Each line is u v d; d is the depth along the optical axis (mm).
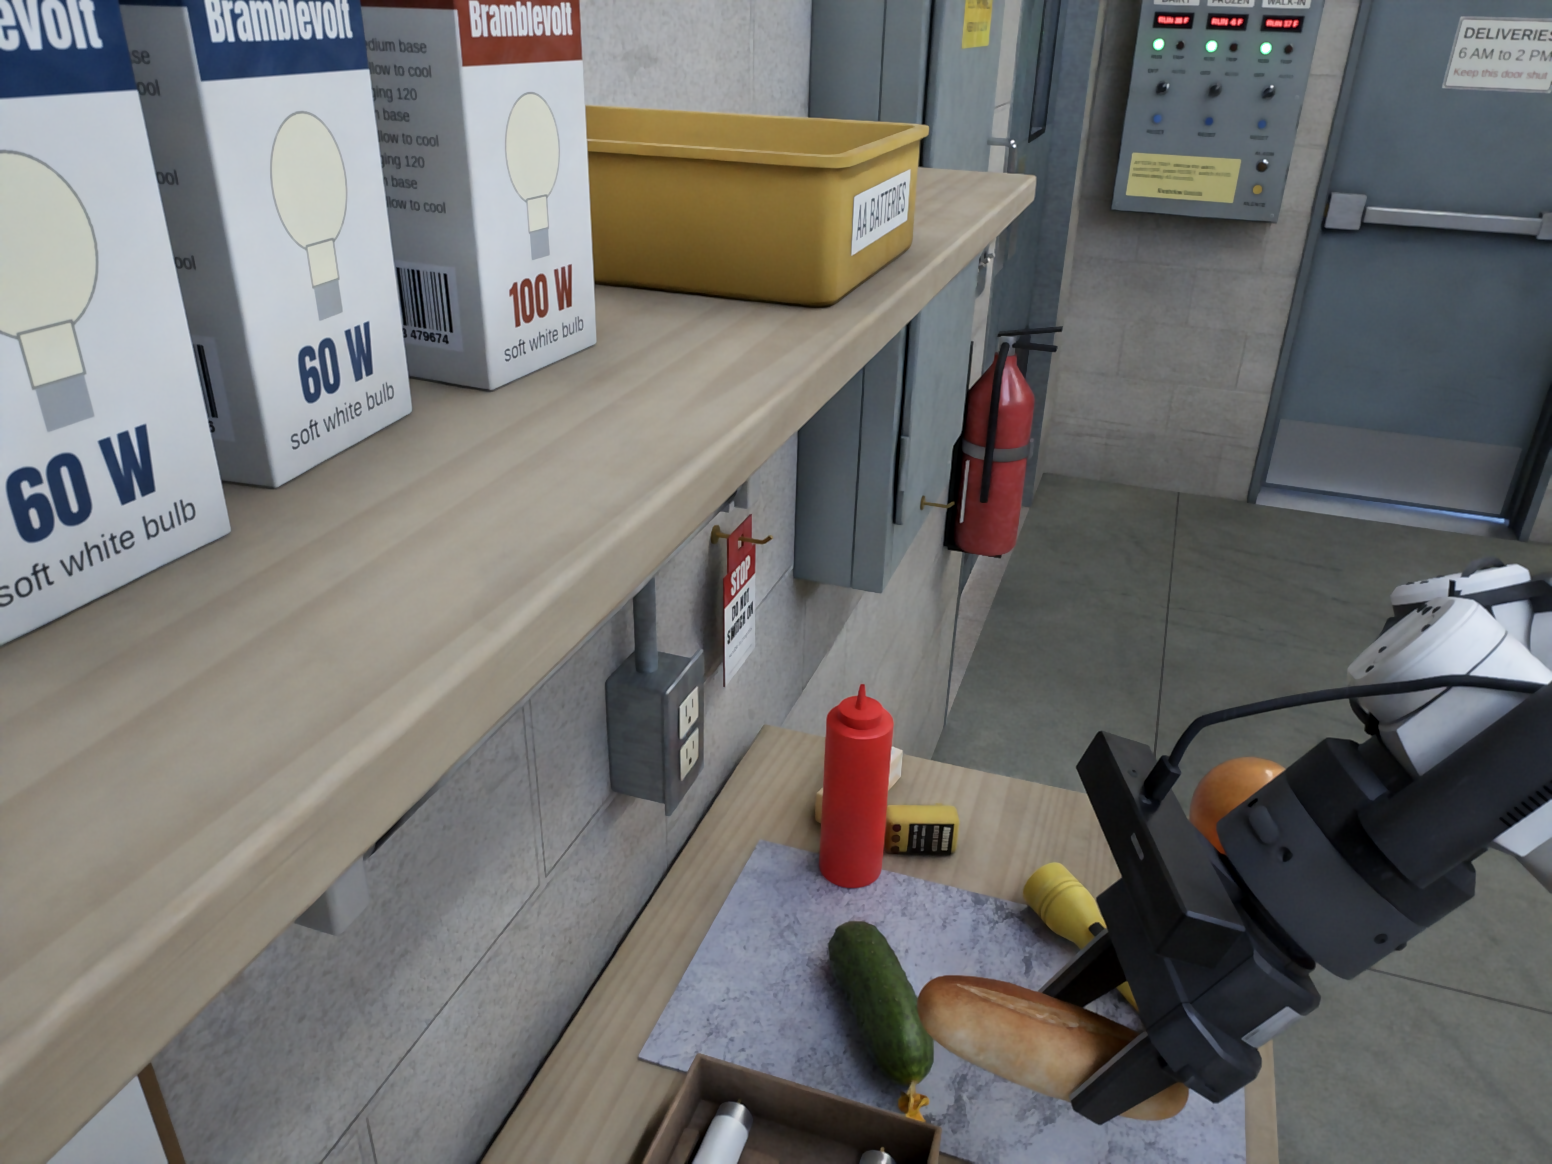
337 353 302
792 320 453
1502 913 2275
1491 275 3751
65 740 190
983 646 3173
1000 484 2179
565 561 255
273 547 257
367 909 613
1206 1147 768
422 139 333
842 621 1569
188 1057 503
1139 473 4256
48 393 214
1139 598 3458
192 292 267
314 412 296
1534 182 3606
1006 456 2151
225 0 247
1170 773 515
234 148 256
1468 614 486
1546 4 3410
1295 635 3277
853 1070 816
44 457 216
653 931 936
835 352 420
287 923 177
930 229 648
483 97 330
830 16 1029
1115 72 3723
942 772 1141
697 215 470
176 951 156
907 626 2073
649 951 916
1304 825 502
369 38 326
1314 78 3551
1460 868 484
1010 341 2102
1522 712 445
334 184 291
